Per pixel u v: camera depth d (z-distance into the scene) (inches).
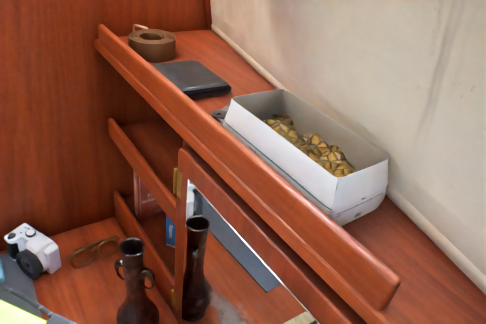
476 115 11.34
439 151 13.27
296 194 14.01
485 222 12.05
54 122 31.12
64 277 32.78
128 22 30.49
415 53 13.05
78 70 30.10
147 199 36.63
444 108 12.51
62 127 31.78
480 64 10.70
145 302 26.63
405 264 13.58
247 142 17.04
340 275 12.85
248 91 24.40
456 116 12.11
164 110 21.22
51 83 29.31
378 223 15.33
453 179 12.96
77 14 27.78
